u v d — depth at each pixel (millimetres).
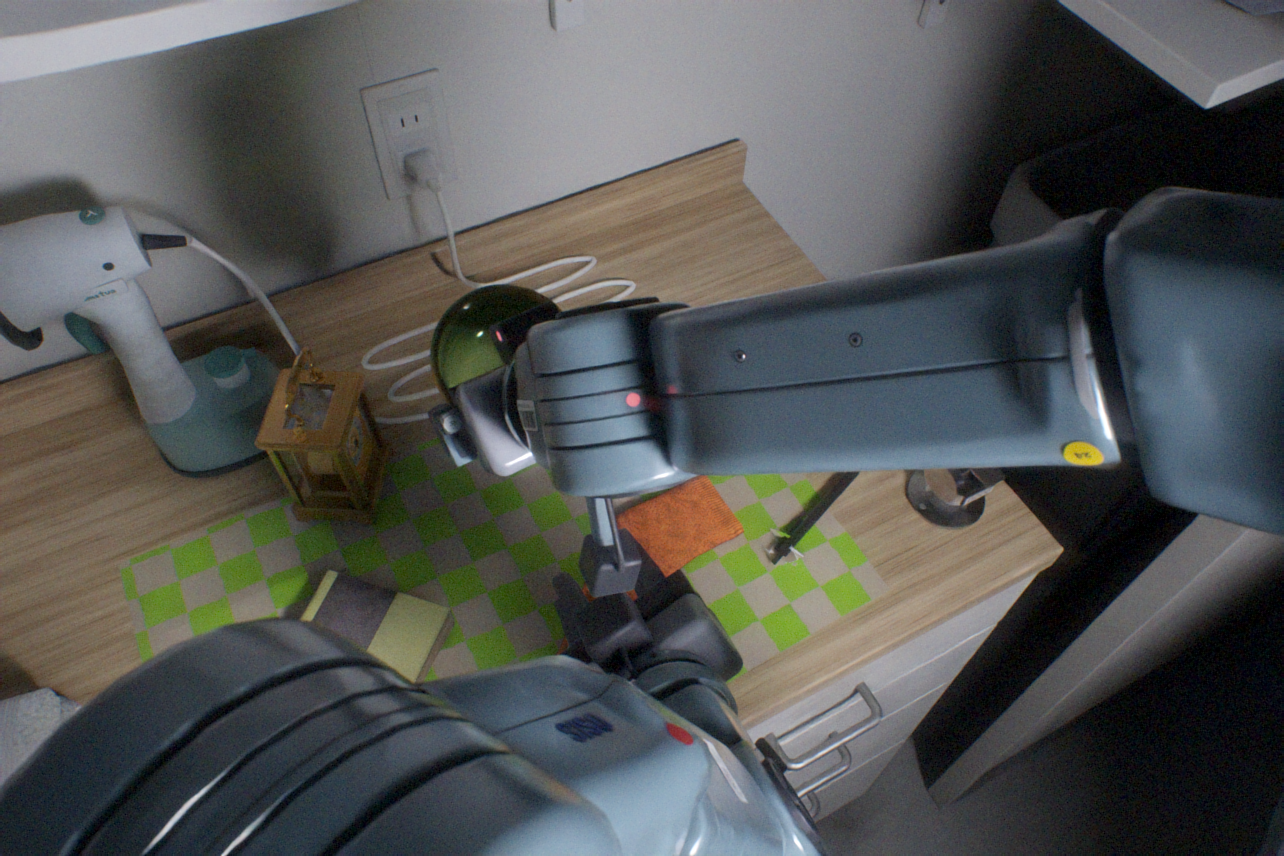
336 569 802
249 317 903
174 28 479
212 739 167
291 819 155
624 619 509
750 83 1028
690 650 515
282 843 152
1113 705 1669
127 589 788
